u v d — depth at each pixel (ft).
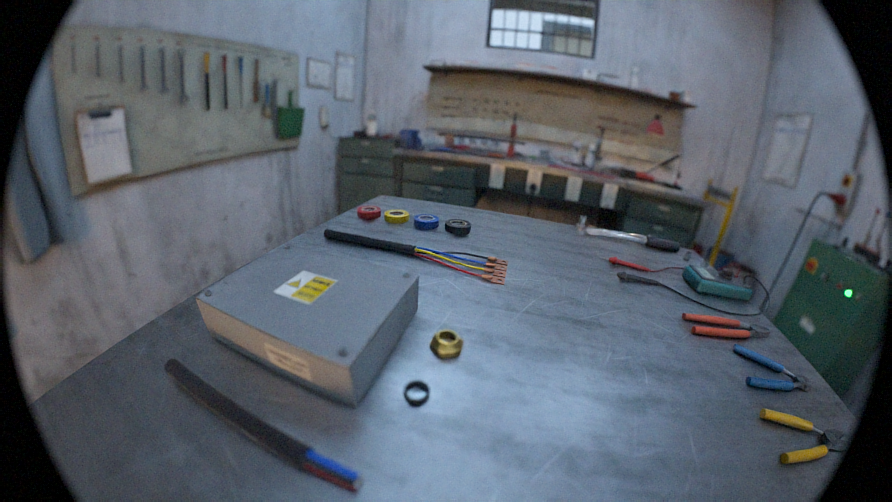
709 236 7.475
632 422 0.805
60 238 1.981
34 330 1.664
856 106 2.405
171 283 3.979
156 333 0.927
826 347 2.417
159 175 3.466
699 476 0.578
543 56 7.121
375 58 8.365
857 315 1.947
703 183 6.999
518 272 1.788
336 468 0.602
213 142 4.289
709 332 1.208
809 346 2.776
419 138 6.833
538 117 7.766
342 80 7.692
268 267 1.202
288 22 5.132
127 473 0.423
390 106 8.895
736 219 6.906
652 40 5.995
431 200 7.160
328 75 7.040
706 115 6.259
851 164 2.755
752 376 0.920
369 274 1.238
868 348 1.914
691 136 6.648
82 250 2.377
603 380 0.993
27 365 1.502
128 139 2.700
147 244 3.447
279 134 5.818
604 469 0.661
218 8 3.467
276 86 5.284
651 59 6.224
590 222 8.579
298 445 0.628
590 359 1.103
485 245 2.141
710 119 6.256
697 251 7.082
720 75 5.660
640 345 1.179
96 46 1.806
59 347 2.007
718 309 1.449
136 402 0.624
